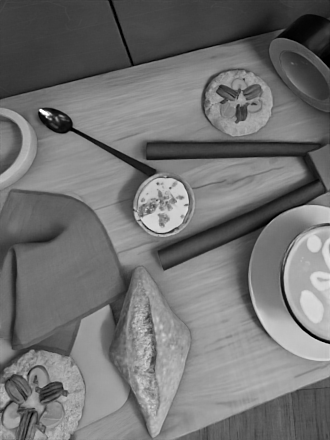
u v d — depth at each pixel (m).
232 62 0.596
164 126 0.553
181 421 0.426
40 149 0.533
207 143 0.527
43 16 0.440
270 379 0.445
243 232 0.485
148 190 0.490
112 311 0.463
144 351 0.418
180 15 0.516
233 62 0.596
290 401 1.301
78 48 0.513
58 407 0.408
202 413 0.430
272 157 0.543
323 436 1.270
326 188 0.505
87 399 0.427
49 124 0.541
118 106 0.561
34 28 0.453
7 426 0.400
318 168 0.513
